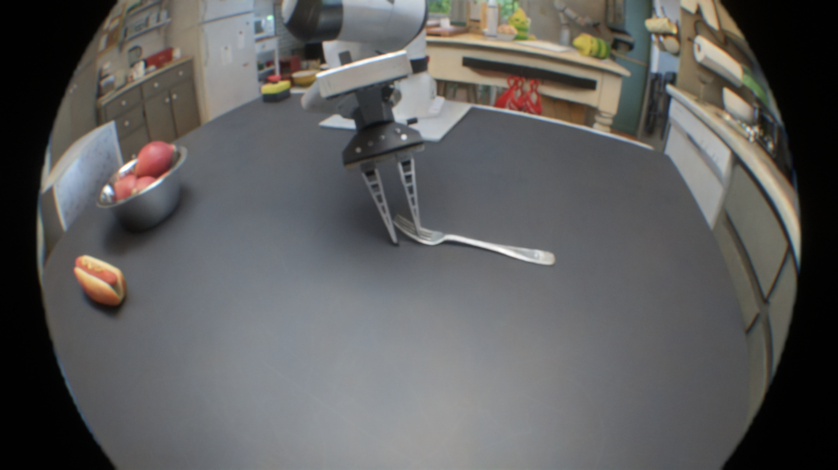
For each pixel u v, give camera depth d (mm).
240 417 238
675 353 282
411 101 757
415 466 219
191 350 285
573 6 3527
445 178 564
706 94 996
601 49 1258
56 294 285
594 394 261
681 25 868
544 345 309
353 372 287
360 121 417
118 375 233
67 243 404
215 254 405
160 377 250
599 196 538
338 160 617
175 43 2337
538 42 1489
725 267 387
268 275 379
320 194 522
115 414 191
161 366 261
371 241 433
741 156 531
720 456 145
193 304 334
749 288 468
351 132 732
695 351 278
